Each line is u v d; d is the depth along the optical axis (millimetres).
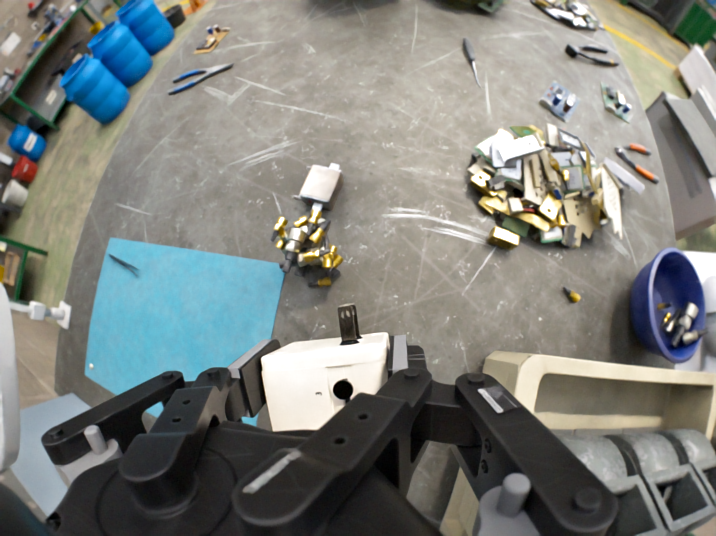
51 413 317
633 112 378
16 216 1855
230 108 465
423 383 79
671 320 288
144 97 521
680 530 100
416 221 387
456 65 430
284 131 438
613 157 369
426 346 359
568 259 354
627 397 293
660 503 119
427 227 384
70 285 451
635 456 182
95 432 55
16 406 108
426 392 78
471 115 408
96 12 1907
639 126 372
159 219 439
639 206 349
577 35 427
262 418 365
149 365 395
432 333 361
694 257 375
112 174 483
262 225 411
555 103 381
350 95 437
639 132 370
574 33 429
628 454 193
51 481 198
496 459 50
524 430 51
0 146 1519
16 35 972
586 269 348
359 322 373
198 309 399
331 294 383
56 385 419
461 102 414
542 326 344
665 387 281
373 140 416
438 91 422
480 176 363
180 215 434
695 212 579
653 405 280
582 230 339
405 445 65
